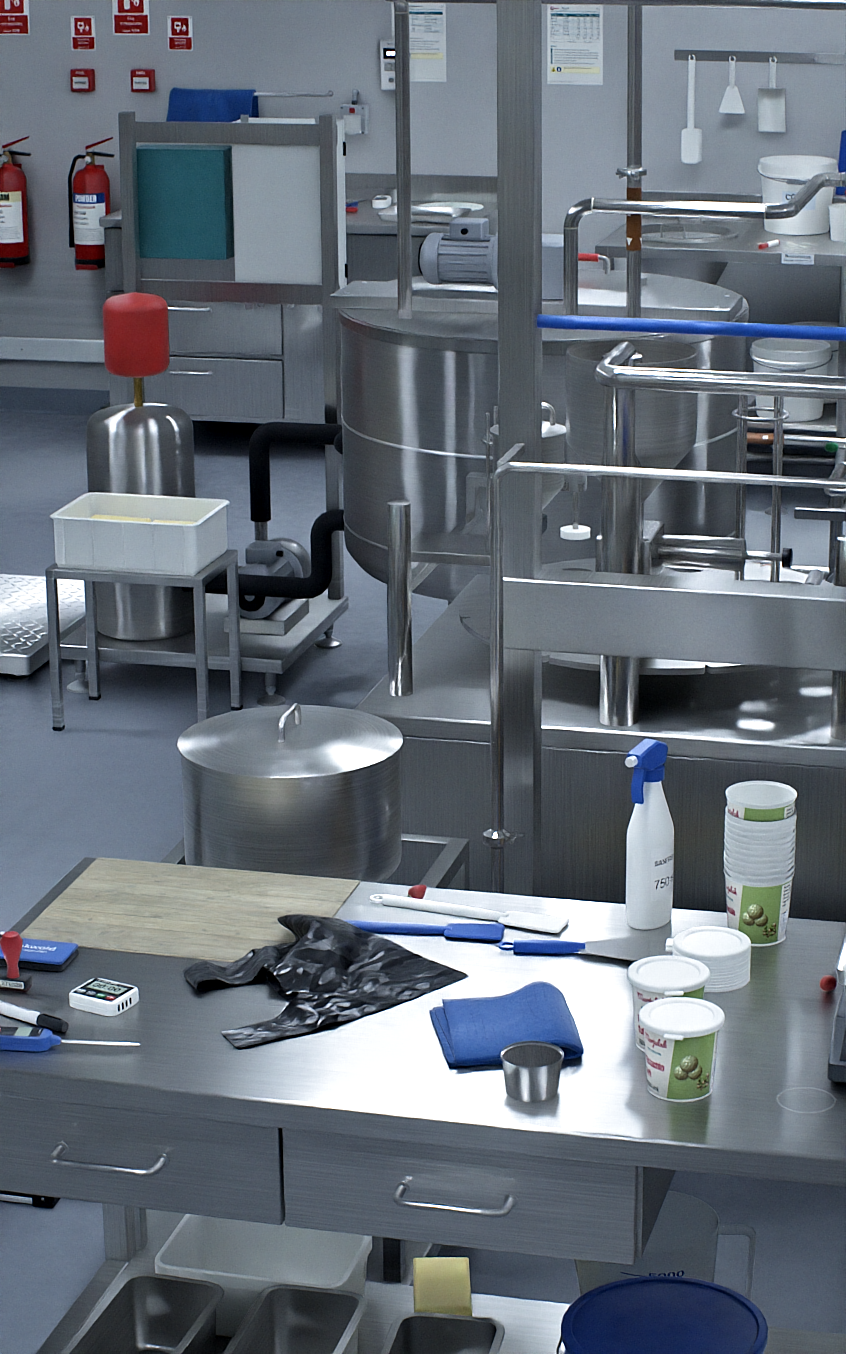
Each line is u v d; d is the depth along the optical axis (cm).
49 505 1020.5
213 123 821.9
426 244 762.9
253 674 828.1
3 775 746.7
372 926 414.3
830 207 999.6
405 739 523.1
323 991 393.6
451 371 729.8
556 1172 358.6
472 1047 372.6
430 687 537.9
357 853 455.8
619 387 479.8
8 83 1130.9
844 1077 362.6
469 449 733.6
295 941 410.6
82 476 1061.7
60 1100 370.5
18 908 659.2
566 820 519.8
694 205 717.3
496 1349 407.1
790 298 1078.6
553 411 526.1
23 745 769.6
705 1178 529.6
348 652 847.7
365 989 394.4
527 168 454.7
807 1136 351.1
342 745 458.8
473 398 729.3
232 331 1069.7
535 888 491.5
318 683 819.5
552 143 1084.1
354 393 759.6
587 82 1074.0
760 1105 359.6
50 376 1162.5
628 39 715.5
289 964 394.4
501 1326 413.2
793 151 1062.3
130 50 1114.6
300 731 464.4
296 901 425.8
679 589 467.7
